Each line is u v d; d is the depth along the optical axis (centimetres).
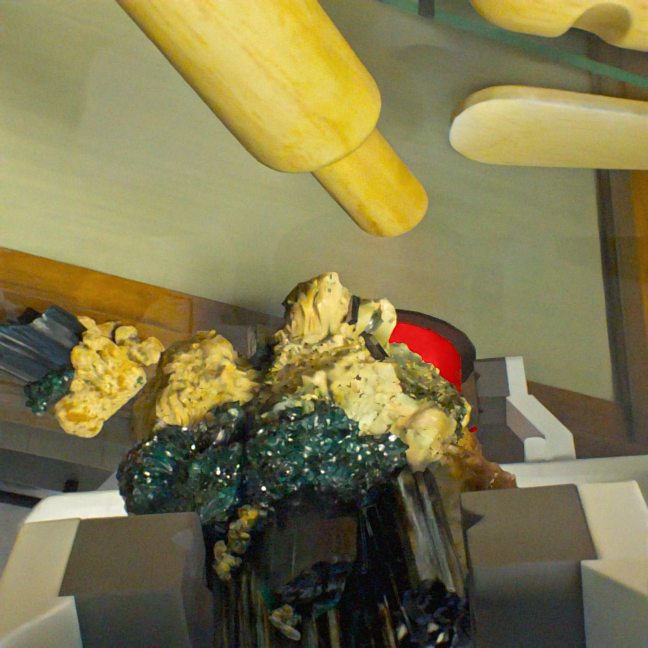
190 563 15.3
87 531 15.2
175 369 17.9
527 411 53.7
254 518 16.8
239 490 17.1
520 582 14.1
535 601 14.2
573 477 51.2
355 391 17.1
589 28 40.8
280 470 16.6
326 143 42.2
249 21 38.7
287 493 16.7
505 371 54.7
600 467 51.4
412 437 17.2
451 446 18.0
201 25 38.4
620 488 15.2
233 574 16.6
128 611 14.2
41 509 52.3
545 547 14.3
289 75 40.3
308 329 18.0
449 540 16.5
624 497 15.0
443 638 16.8
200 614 15.7
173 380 17.9
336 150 42.5
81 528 15.3
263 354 17.9
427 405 17.5
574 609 14.2
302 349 17.8
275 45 39.5
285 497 16.7
